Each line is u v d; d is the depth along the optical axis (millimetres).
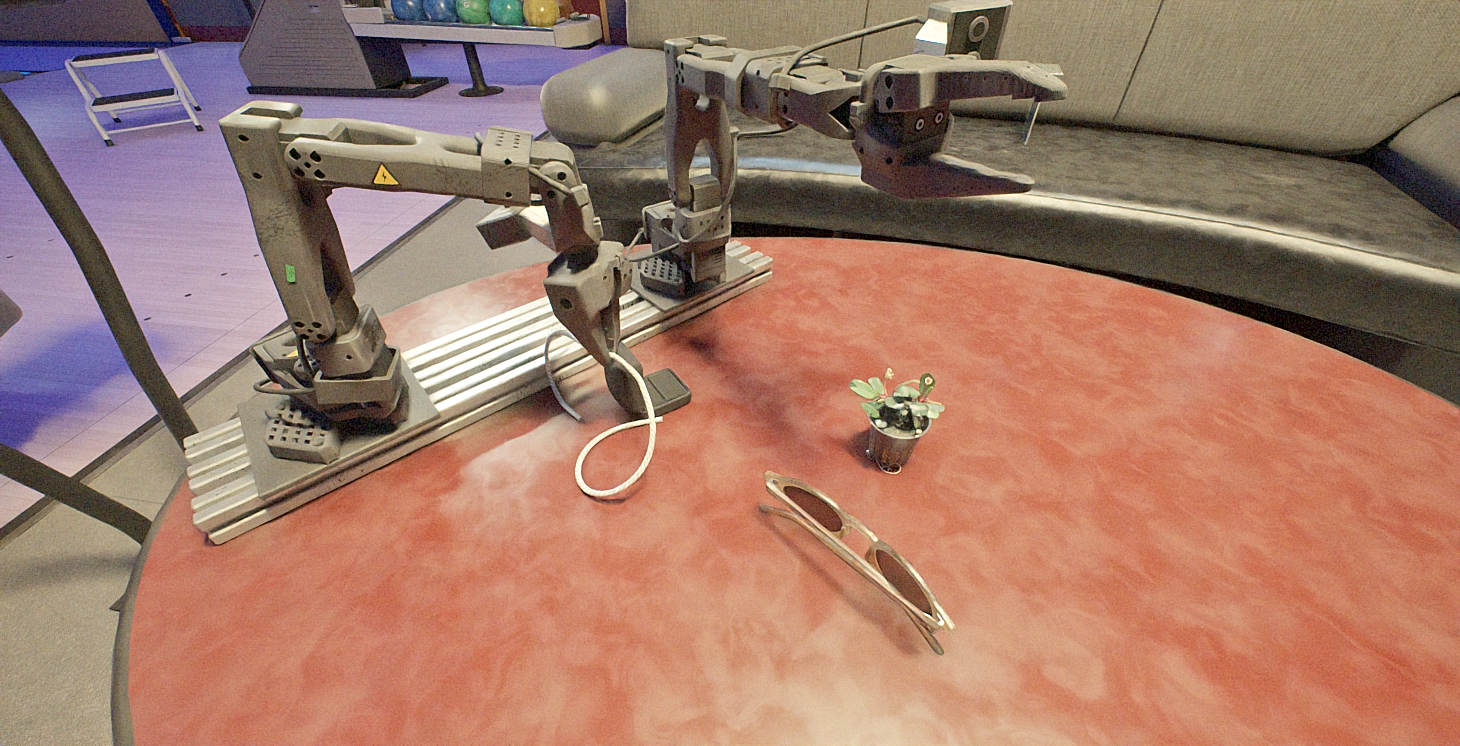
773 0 1510
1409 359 1076
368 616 373
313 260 345
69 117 3430
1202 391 529
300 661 351
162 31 5681
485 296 690
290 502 437
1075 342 593
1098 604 369
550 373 536
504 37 3263
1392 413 501
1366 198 1073
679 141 489
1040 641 351
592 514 433
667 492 448
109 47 5698
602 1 4816
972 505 433
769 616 367
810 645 352
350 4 3335
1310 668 336
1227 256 1057
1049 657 344
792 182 1307
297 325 363
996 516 424
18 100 3810
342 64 3589
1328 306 1002
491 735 317
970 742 309
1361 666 336
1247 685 329
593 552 407
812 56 371
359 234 2044
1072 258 1197
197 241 2025
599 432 502
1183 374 549
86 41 5750
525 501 444
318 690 337
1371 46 1144
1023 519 422
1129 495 437
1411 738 307
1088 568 390
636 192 1354
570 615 370
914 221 1273
